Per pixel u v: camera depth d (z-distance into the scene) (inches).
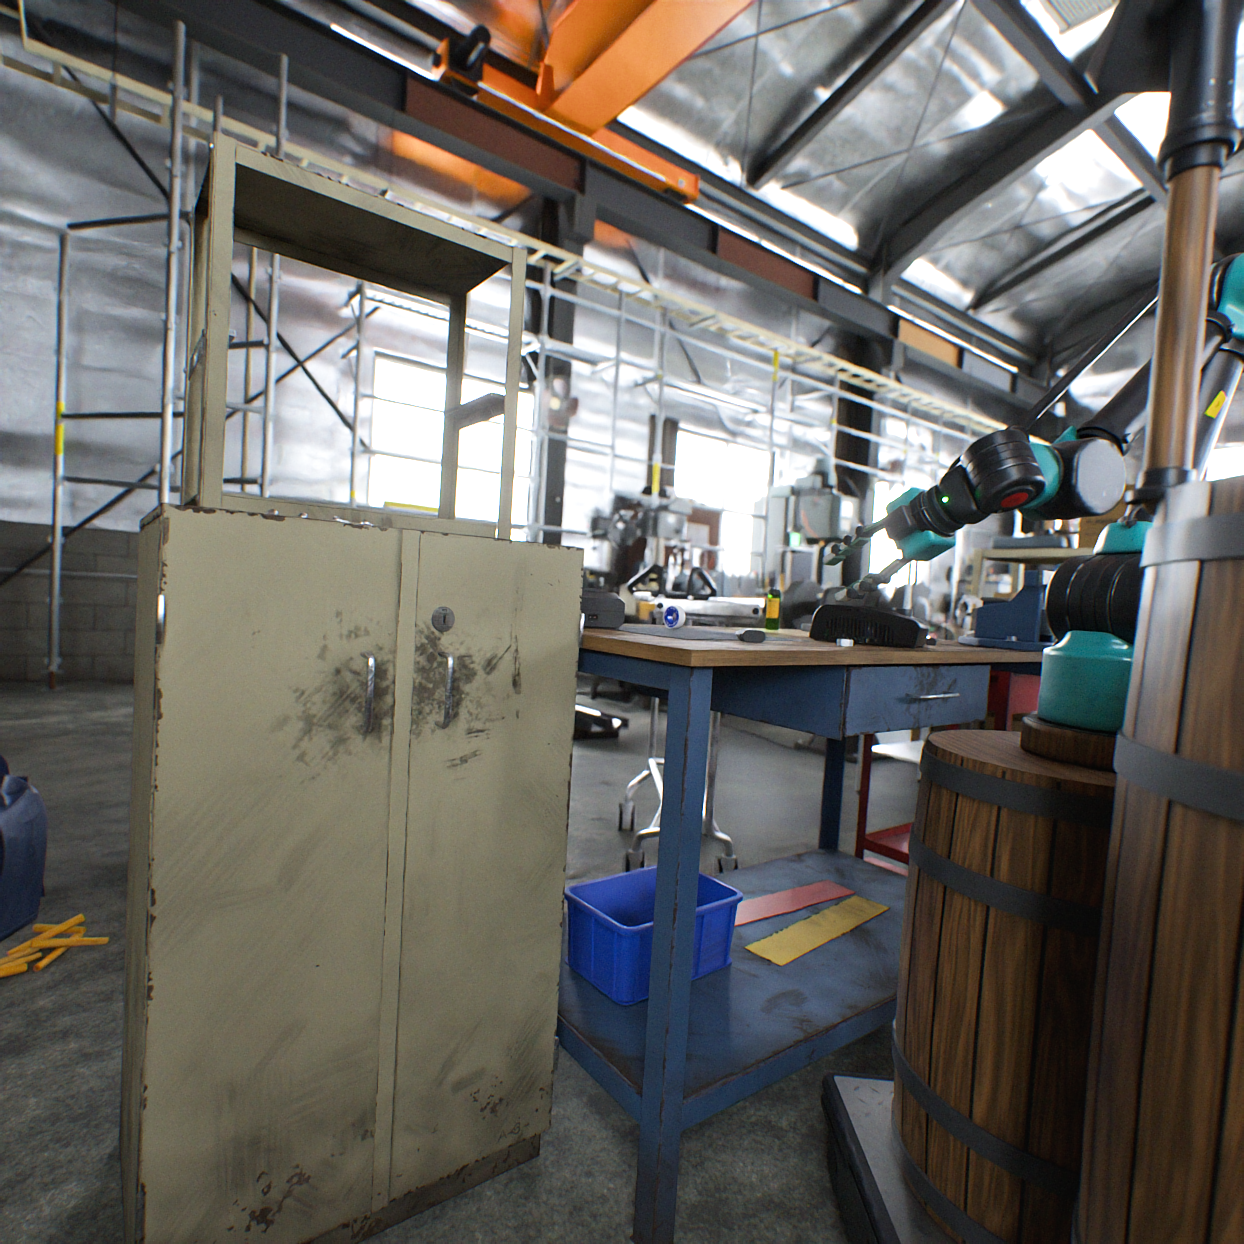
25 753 132.44
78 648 218.13
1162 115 357.49
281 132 172.34
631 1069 42.04
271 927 33.85
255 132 208.32
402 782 37.03
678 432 355.94
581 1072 53.70
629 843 104.82
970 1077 33.04
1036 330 534.34
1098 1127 22.65
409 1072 38.51
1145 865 21.06
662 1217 38.94
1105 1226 21.83
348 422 258.86
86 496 216.76
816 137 346.27
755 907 65.59
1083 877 30.23
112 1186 41.32
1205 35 22.11
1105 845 29.95
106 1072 50.56
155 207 222.01
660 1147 38.52
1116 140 355.01
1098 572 35.17
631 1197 42.75
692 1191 43.45
